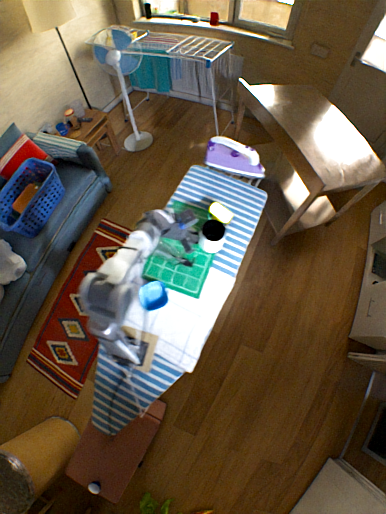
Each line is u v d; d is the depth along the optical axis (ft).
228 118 7.505
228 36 4.862
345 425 4.429
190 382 4.904
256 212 2.919
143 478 4.090
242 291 5.566
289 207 5.600
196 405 4.733
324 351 5.078
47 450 3.201
